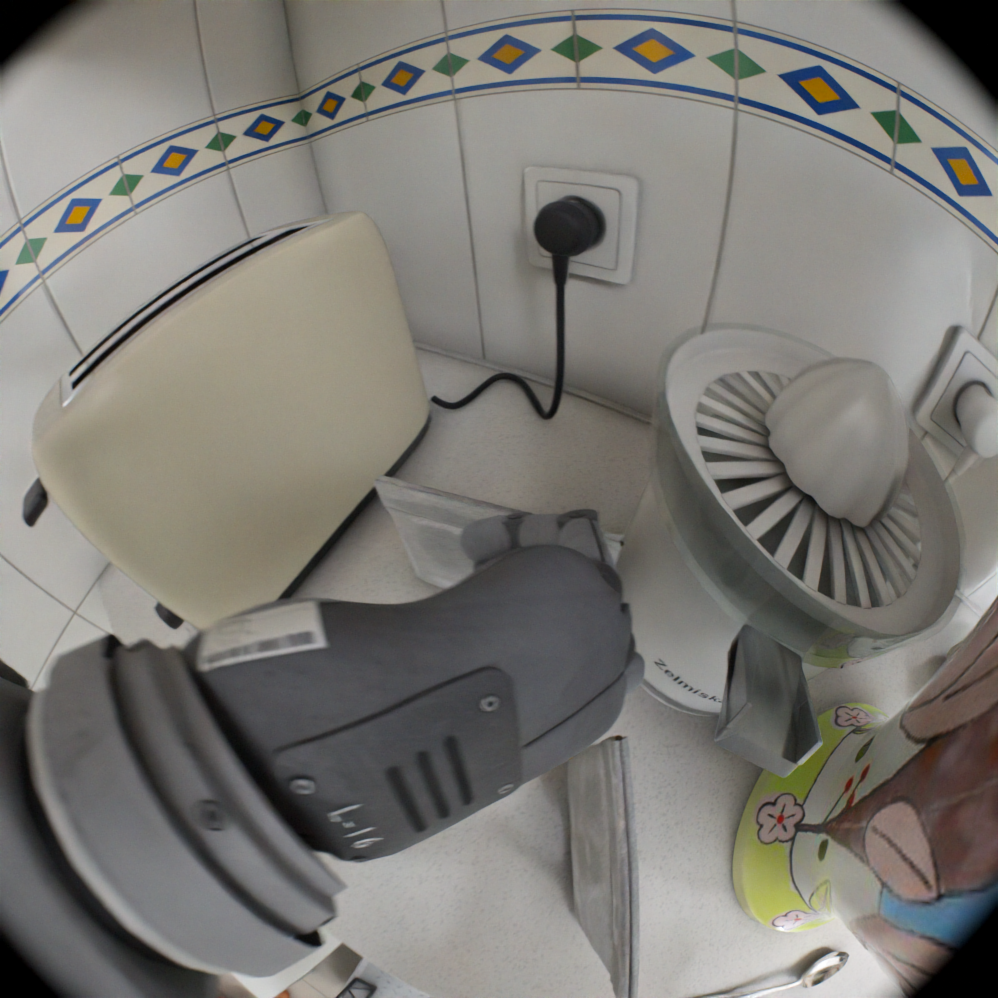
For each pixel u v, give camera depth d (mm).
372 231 190
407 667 54
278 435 188
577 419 326
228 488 170
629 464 291
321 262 165
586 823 116
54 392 117
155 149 137
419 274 344
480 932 113
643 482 280
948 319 86
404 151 235
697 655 128
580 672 67
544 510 273
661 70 102
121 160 117
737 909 93
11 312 101
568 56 119
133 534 131
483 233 273
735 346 145
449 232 288
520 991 82
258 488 187
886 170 61
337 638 53
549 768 70
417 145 226
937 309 90
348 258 179
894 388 67
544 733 65
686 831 136
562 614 65
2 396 122
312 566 248
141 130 111
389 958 99
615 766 99
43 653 198
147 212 173
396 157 243
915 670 144
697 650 127
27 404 149
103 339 147
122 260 179
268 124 206
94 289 169
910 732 59
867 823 52
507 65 140
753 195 138
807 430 90
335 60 162
